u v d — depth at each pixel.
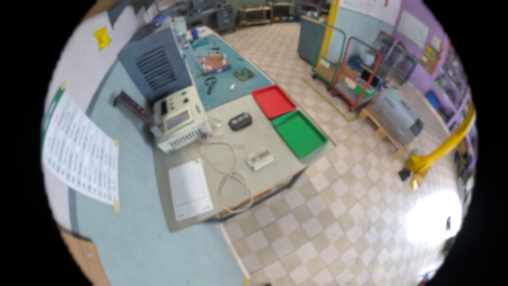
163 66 0.599
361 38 1.838
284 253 0.977
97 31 0.196
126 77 0.491
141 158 0.460
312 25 1.761
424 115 1.779
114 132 0.335
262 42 2.942
